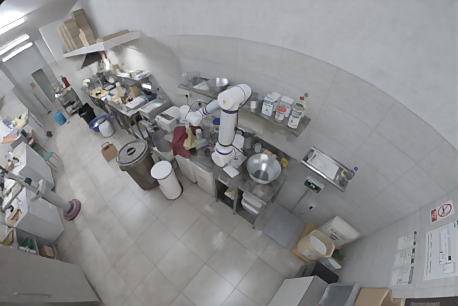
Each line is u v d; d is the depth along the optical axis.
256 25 0.810
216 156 1.408
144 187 2.443
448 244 0.534
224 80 1.385
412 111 0.597
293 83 1.056
